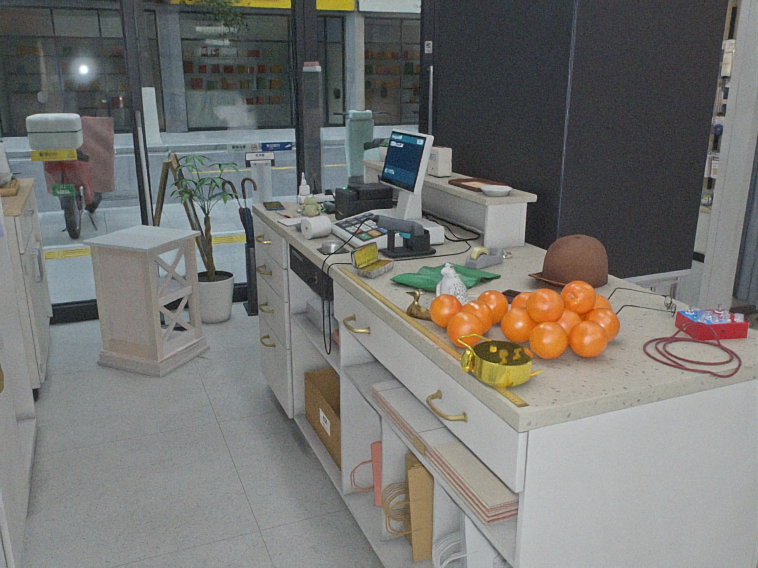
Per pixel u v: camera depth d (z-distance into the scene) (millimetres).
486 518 1393
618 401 1252
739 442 1422
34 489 2500
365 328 1846
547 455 1220
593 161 2247
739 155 3820
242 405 3132
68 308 4147
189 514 2359
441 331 1541
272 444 2804
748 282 3996
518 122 2394
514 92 2395
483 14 2514
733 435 1409
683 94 2324
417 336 1528
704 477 1409
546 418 1195
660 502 1377
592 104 2184
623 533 1359
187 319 4221
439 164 2617
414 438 1685
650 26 2193
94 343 3846
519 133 2396
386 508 1977
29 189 3405
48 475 2587
